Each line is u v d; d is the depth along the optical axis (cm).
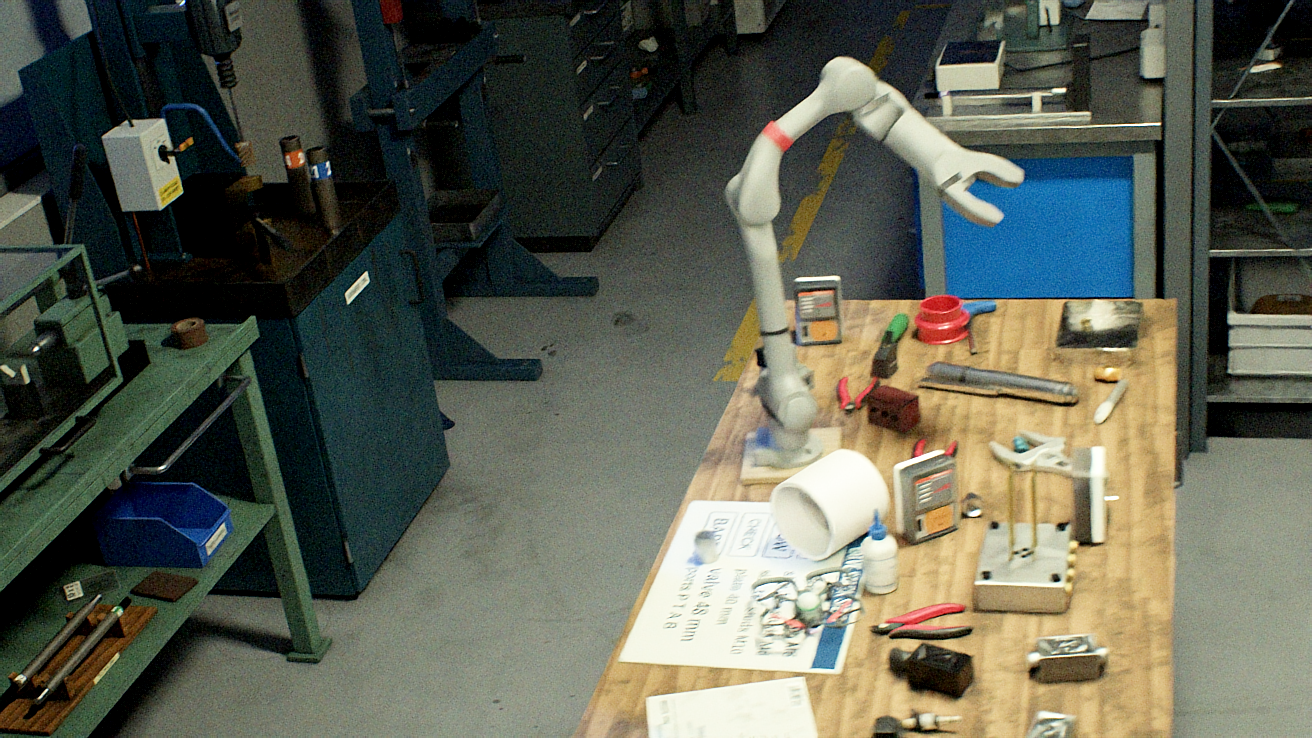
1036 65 455.6
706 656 246.1
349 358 422.1
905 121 269.1
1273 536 407.7
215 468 422.5
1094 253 434.5
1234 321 437.0
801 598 249.2
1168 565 252.3
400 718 386.7
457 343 532.2
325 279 408.9
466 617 419.1
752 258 275.0
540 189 607.4
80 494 319.6
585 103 597.2
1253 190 411.9
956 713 228.6
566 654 400.5
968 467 283.5
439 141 608.9
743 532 273.9
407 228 515.2
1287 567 396.2
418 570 440.6
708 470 293.0
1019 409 298.5
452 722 383.1
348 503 422.2
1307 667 363.9
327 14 536.6
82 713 329.8
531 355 544.7
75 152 355.6
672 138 711.1
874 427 299.1
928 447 290.8
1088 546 259.2
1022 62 459.2
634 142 651.0
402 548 451.1
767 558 266.5
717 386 510.4
